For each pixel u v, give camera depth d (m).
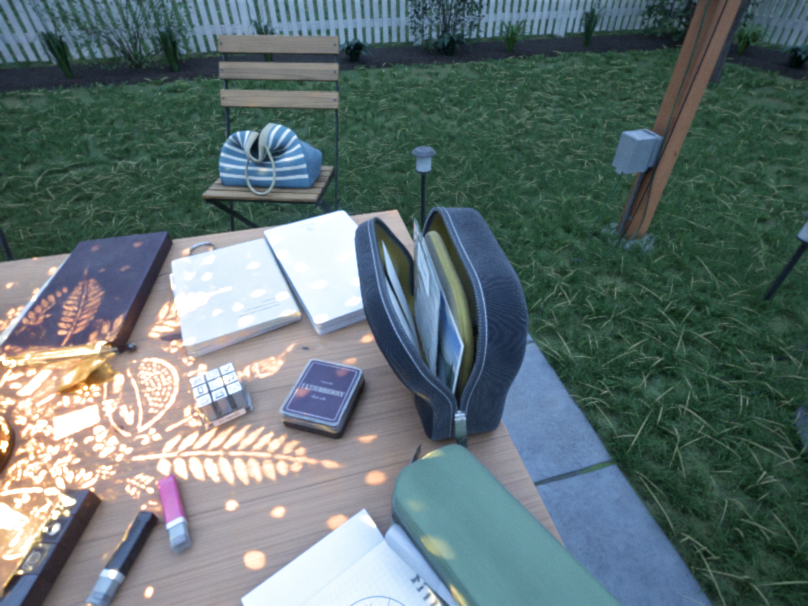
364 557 0.290
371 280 0.315
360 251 0.349
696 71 1.473
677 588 0.916
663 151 1.644
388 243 0.446
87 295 0.493
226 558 0.299
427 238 0.402
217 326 0.455
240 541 0.308
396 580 0.280
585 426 1.223
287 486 0.339
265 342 0.461
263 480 0.342
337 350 0.451
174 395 0.407
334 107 1.465
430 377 0.298
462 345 0.311
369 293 0.306
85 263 0.544
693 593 0.909
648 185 1.729
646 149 1.702
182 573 0.292
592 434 1.203
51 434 0.375
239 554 0.301
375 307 0.297
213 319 0.463
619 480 1.100
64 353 0.441
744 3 3.689
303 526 0.315
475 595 0.235
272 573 0.292
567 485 1.091
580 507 1.048
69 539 0.300
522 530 0.276
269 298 0.490
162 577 0.290
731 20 1.418
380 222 0.412
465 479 0.302
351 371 0.403
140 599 0.281
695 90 1.553
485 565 0.249
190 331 0.449
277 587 0.277
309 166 1.370
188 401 0.402
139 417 0.388
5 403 0.401
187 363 0.438
